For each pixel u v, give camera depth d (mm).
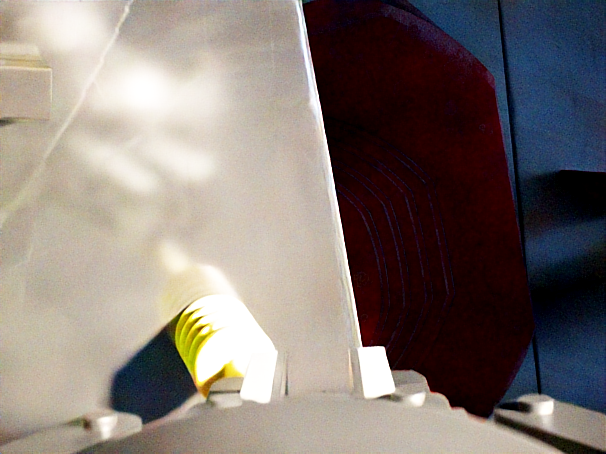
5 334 267
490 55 1112
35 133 258
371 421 73
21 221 262
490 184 637
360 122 605
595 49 1145
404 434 71
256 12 266
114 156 265
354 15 597
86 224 267
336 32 590
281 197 280
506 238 649
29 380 272
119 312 275
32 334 269
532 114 1143
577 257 1203
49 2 252
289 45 271
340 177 612
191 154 270
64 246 266
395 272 637
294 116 276
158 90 264
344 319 294
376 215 624
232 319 263
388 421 73
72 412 277
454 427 75
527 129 1145
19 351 270
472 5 1092
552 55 1132
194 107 267
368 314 638
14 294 266
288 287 287
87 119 261
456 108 619
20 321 268
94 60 258
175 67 264
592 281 1218
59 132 259
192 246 276
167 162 269
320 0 630
